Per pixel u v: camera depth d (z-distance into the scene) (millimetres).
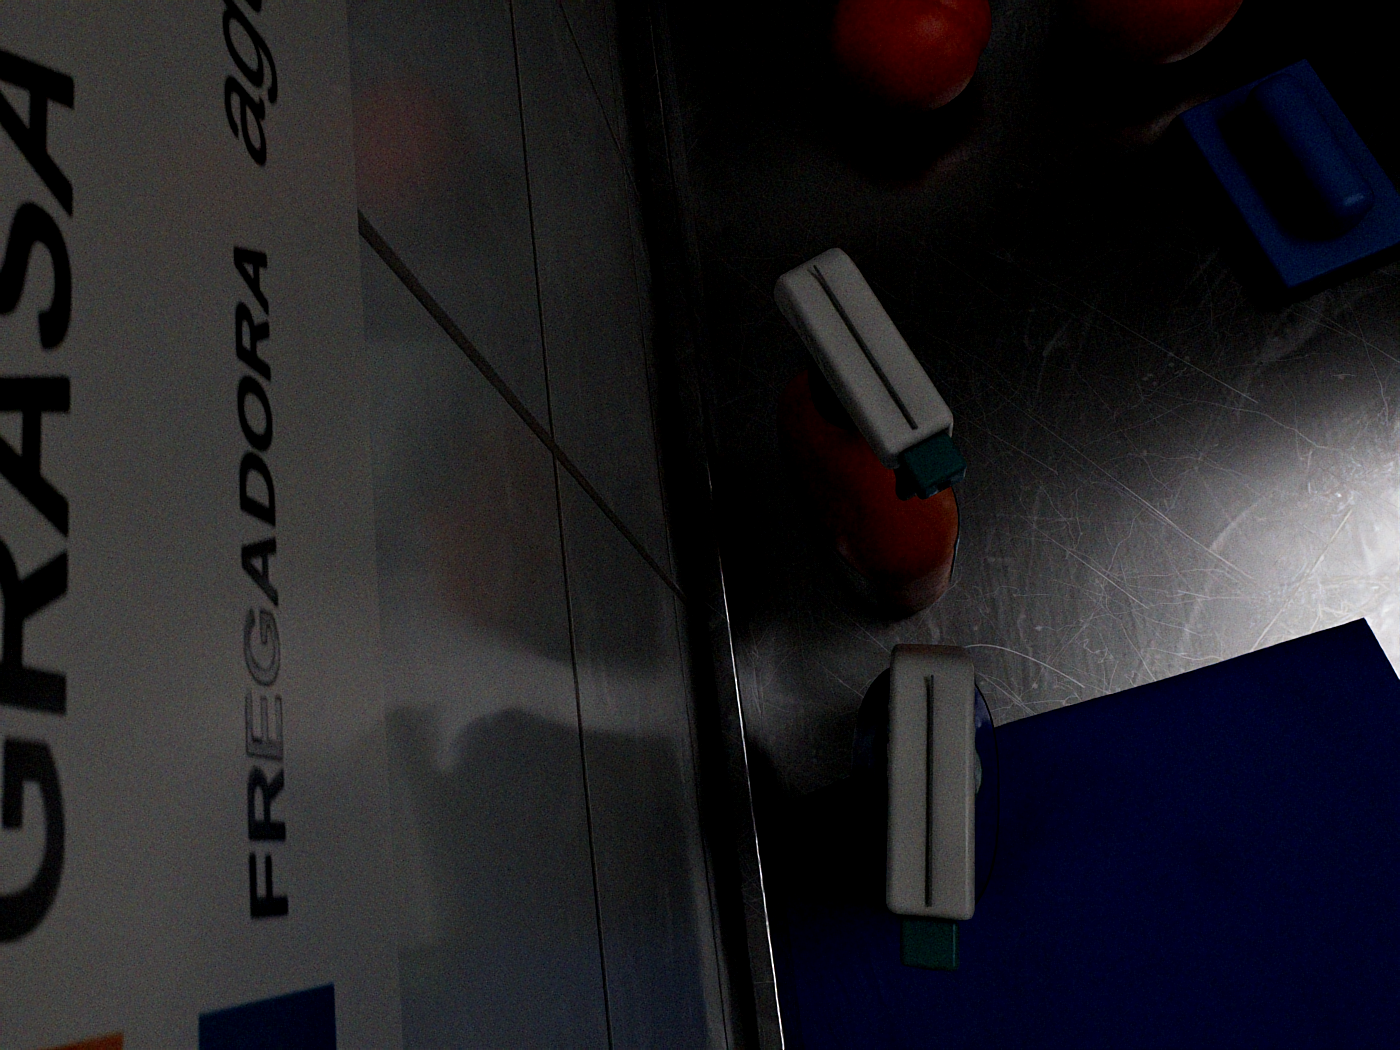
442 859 218
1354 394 620
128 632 130
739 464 697
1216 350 642
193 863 135
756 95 747
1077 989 590
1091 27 660
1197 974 578
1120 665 620
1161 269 659
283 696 161
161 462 141
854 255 707
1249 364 636
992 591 645
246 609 155
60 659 118
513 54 384
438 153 285
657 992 377
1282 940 572
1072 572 636
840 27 672
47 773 114
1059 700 624
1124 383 651
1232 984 574
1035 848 607
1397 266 628
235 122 174
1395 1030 553
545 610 316
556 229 408
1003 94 705
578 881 306
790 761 653
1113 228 671
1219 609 614
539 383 349
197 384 152
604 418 440
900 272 698
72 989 112
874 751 485
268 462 167
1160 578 624
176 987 128
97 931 117
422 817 212
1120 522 636
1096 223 674
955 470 403
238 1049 138
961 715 383
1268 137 623
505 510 294
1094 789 607
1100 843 601
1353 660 590
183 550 143
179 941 130
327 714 173
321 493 183
